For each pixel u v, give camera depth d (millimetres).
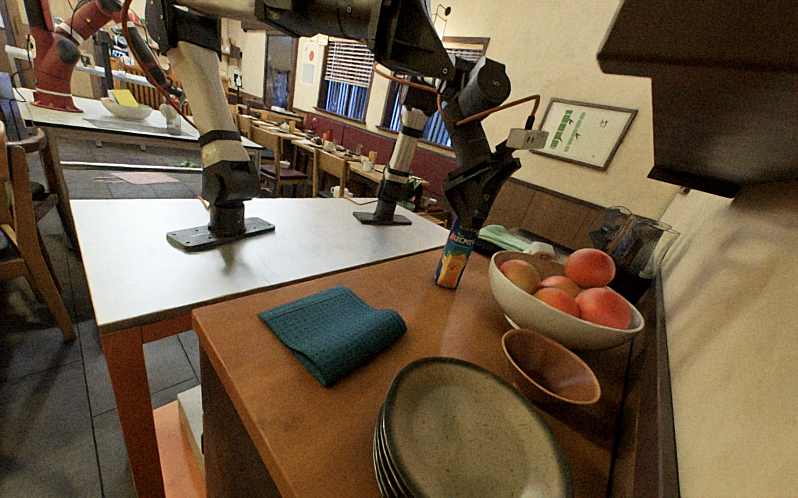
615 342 406
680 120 209
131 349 368
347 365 326
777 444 146
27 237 962
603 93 2174
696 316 347
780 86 67
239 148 535
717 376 231
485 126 2808
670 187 2009
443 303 526
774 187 361
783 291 217
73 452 865
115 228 514
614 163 2193
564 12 2258
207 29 502
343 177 2120
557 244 1042
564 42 2287
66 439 888
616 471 299
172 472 763
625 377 463
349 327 375
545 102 2437
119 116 1851
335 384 315
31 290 1350
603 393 413
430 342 418
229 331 344
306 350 324
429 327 450
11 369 1026
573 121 2315
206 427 429
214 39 509
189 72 485
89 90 5274
